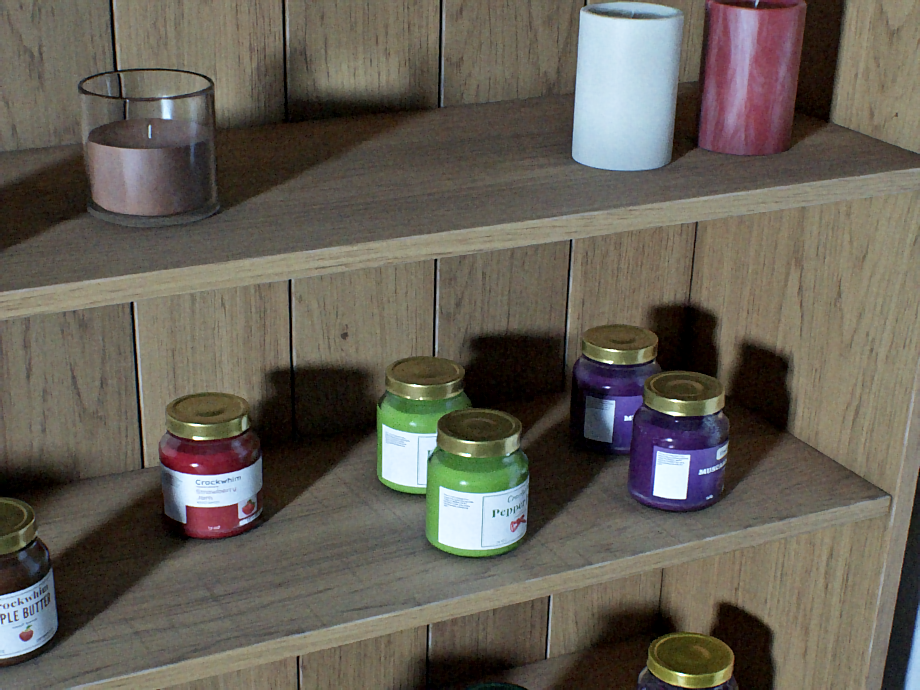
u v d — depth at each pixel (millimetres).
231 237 1017
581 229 1078
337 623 1132
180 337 1306
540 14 1324
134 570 1192
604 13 1161
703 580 1592
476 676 1600
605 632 1652
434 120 1280
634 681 1597
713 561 1570
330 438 1397
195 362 1321
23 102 1173
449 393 1273
